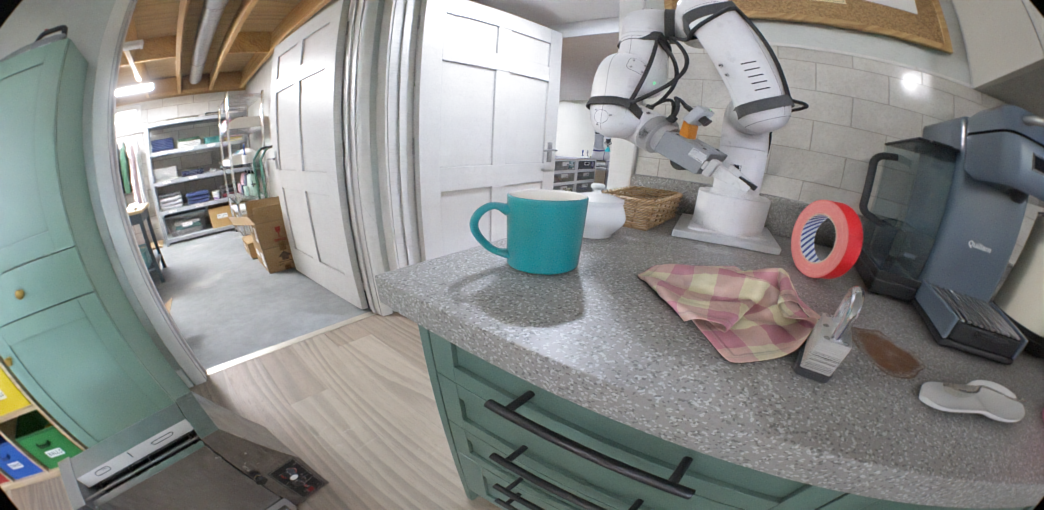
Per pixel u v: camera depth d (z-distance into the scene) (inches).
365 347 55.92
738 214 18.46
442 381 16.62
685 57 14.90
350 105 47.56
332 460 31.03
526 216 12.46
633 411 7.23
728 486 8.01
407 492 28.22
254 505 17.82
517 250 13.40
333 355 52.53
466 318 10.16
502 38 54.88
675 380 7.40
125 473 10.07
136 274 28.57
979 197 6.65
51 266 12.89
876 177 16.53
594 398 7.87
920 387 5.35
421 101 50.06
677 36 16.14
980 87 6.44
